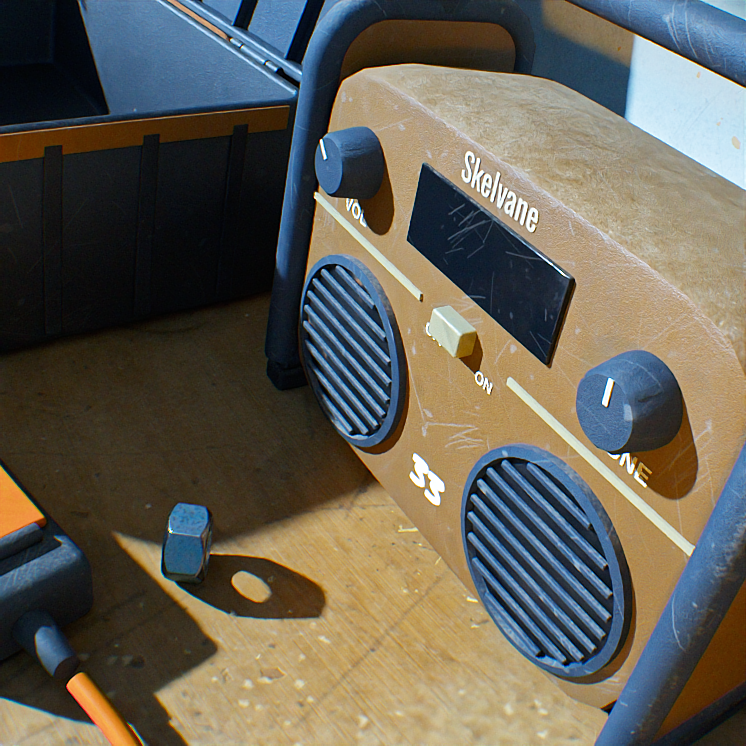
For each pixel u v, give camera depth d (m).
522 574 0.338
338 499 0.431
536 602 0.337
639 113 0.533
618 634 0.302
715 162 0.500
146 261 0.489
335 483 0.440
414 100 0.370
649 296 0.281
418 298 0.379
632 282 0.286
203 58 0.600
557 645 0.331
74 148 0.428
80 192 0.443
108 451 0.419
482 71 0.431
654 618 0.294
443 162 0.357
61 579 0.312
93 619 0.334
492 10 0.454
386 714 0.330
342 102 0.412
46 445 0.411
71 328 0.475
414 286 0.382
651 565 0.292
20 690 0.295
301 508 0.420
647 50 0.522
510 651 0.372
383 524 0.423
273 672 0.335
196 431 0.448
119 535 0.376
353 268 0.411
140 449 0.426
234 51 0.571
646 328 0.284
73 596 0.319
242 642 0.344
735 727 0.356
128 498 0.396
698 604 0.266
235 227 0.522
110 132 0.438
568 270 0.309
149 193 0.470
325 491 0.434
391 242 0.393
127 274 0.486
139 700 0.307
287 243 0.452
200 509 0.363
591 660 0.314
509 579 0.346
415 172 0.373
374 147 0.388
